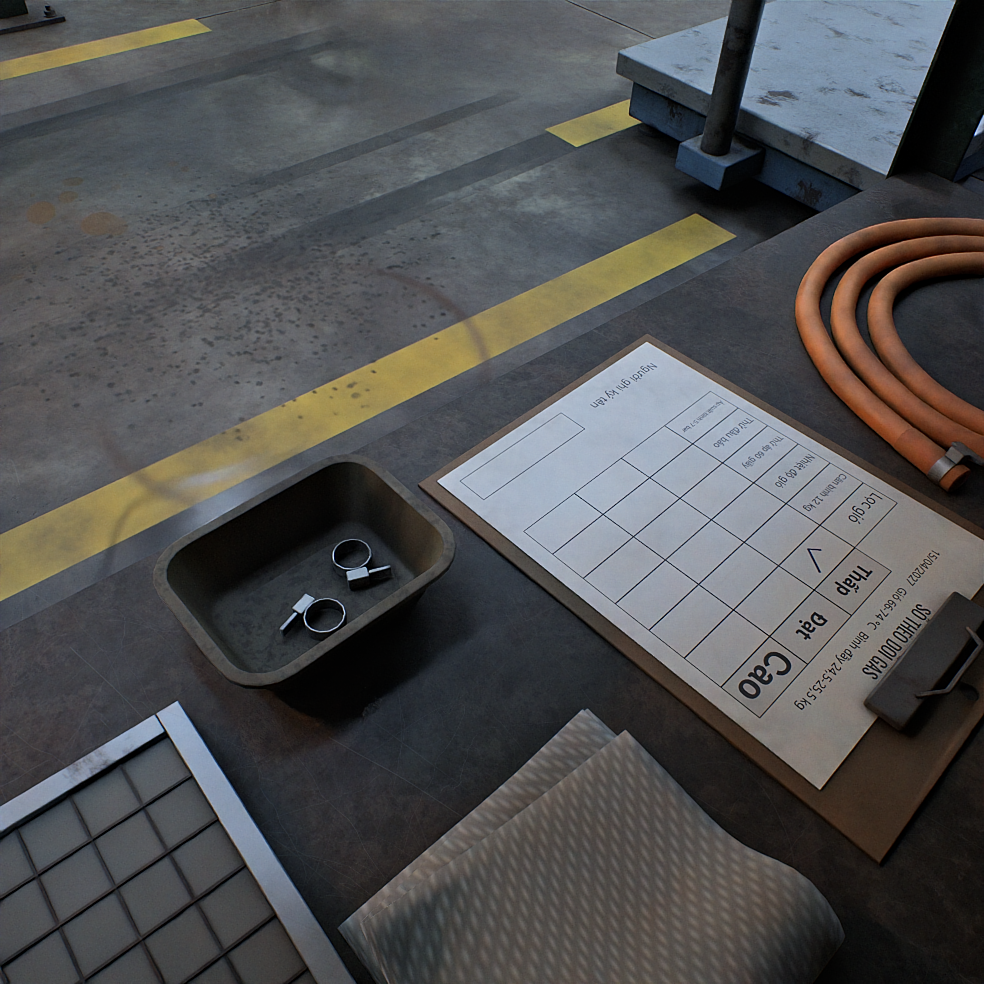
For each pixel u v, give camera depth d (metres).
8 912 0.355
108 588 0.478
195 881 0.365
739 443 0.565
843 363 0.603
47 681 0.438
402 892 0.364
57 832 0.378
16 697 0.432
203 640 0.405
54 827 0.379
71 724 0.423
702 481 0.541
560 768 0.410
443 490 0.530
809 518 0.522
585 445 0.560
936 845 0.394
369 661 0.451
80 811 0.384
